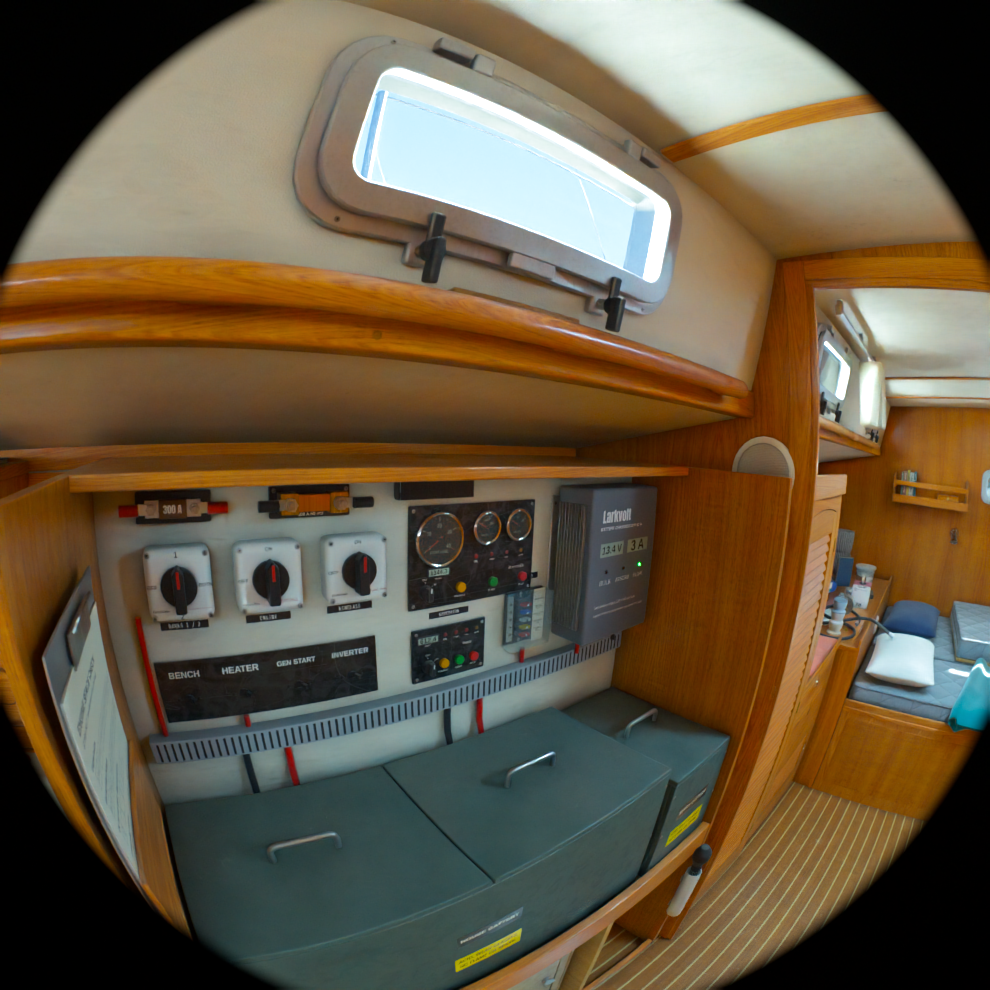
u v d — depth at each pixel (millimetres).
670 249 570
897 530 2407
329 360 438
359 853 498
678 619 995
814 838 1253
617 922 1057
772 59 279
